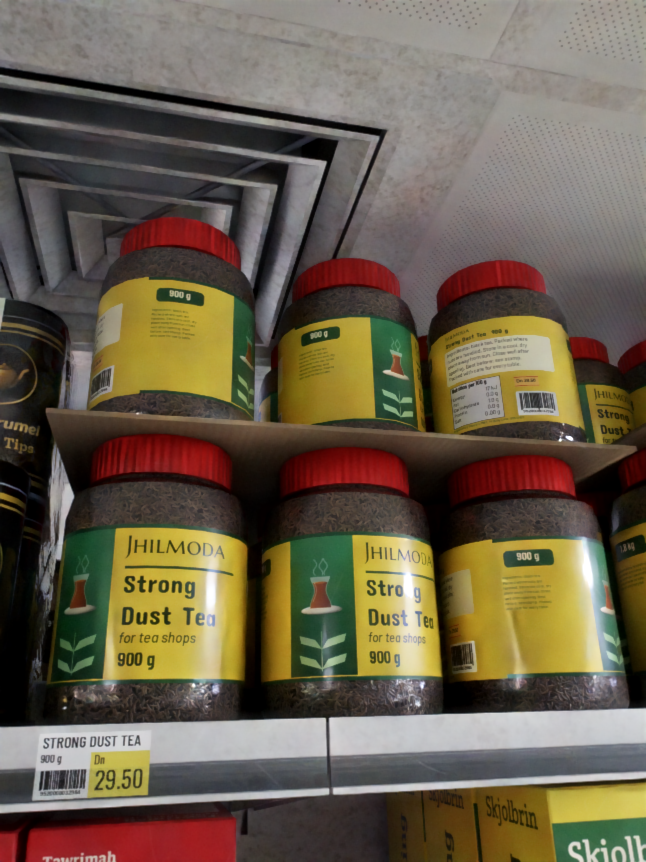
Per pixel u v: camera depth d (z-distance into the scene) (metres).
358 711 0.469
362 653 0.482
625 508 0.670
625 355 1.003
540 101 0.616
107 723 0.433
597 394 0.844
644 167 0.695
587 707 0.499
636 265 0.848
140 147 0.754
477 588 0.544
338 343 0.614
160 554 0.472
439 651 0.529
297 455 0.570
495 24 0.545
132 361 0.535
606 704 0.504
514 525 0.546
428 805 0.667
